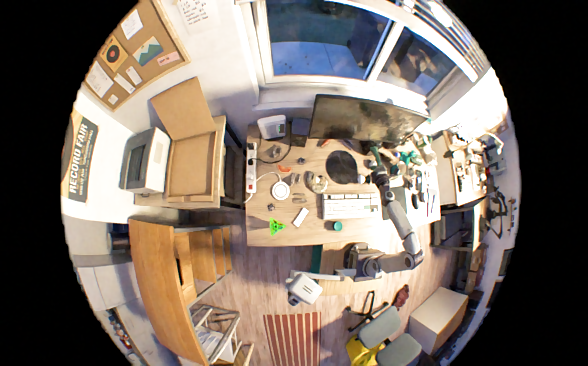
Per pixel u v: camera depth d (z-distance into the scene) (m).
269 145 0.979
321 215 0.912
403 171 0.881
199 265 1.105
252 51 0.551
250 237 0.894
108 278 0.662
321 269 1.005
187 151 0.808
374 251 0.859
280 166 0.955
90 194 0.318
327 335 1.391
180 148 0.813
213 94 0.678
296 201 0.920
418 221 0.894
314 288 0.431
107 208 0.483
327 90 0.835
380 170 0.590
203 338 0.973
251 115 0.926
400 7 0.188
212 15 0.255
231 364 0.943
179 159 0.801
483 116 0.413
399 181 0.941
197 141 0.817
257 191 0.935
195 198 0.741
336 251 1.023
